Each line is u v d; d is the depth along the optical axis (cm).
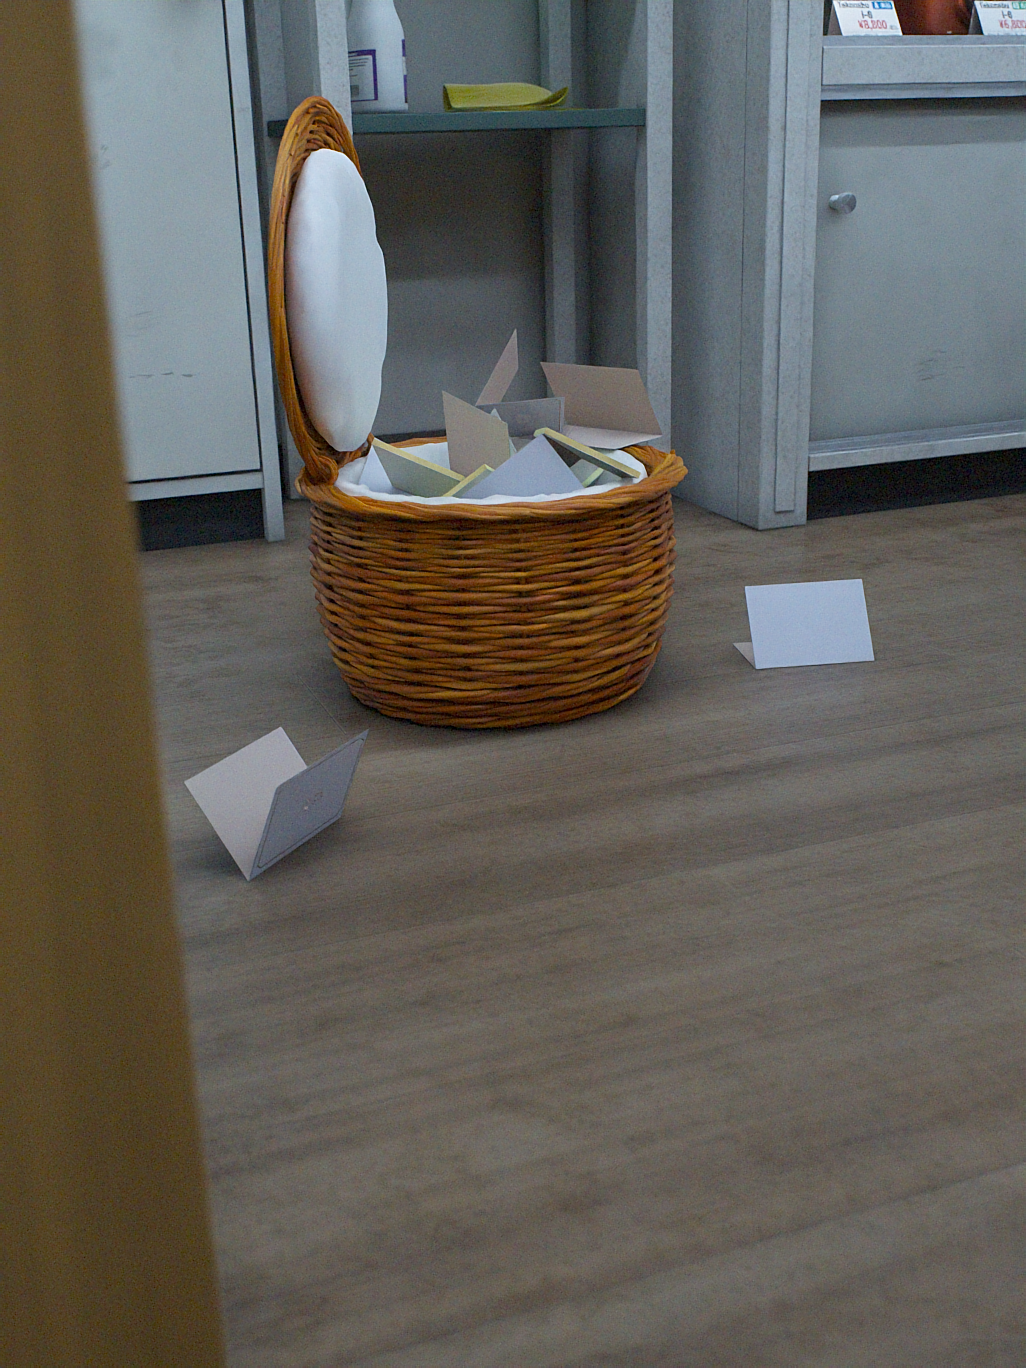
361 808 102.3
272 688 125.5
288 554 166.7
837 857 93.5
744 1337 56.4
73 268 28.2
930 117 166.1
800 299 163.7
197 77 155.4
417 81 188.2
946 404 177.7
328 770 95.2
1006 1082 71.0
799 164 159.1
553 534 109.3
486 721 114.7
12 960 31.7
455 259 196.4
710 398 176.7
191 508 170.0
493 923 86.8
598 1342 56.4
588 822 99.3
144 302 159.9
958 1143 66.9
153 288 159.8
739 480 173.1
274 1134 68.8
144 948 32.7
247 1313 58.3
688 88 171.2
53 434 29.0
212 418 165.9
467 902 89.3
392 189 190.9
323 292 107.8
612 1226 62.4
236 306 163.4
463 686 112.6
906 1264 59.8
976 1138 67.2
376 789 105.3
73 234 28.1
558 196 193.3
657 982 80.3
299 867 94.2
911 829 97.0
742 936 84.6
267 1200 64.5
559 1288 59.1
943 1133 67.6
